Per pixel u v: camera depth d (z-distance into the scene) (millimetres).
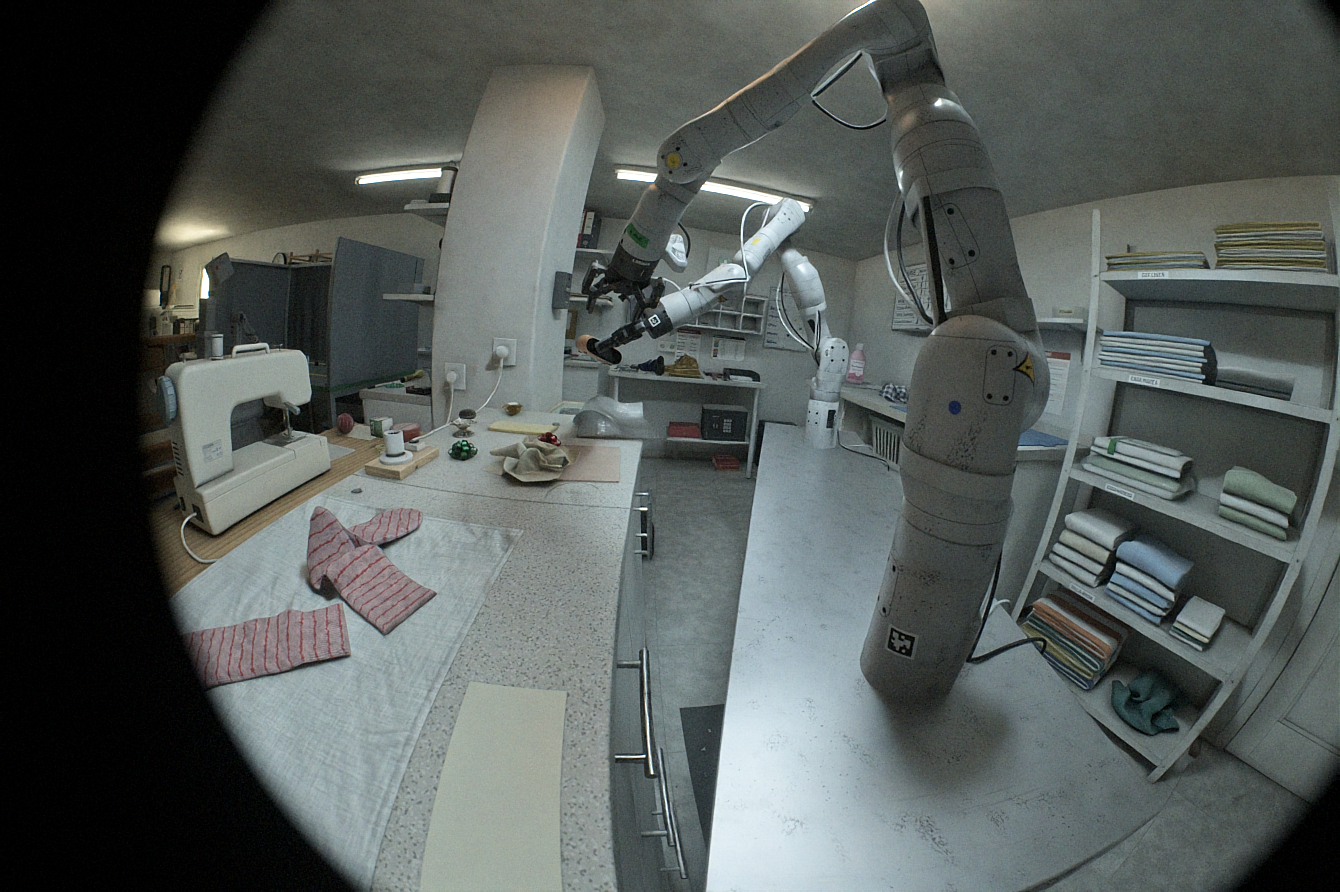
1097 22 412
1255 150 426
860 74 905
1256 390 497
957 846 113
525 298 941
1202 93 406
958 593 236
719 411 2906
